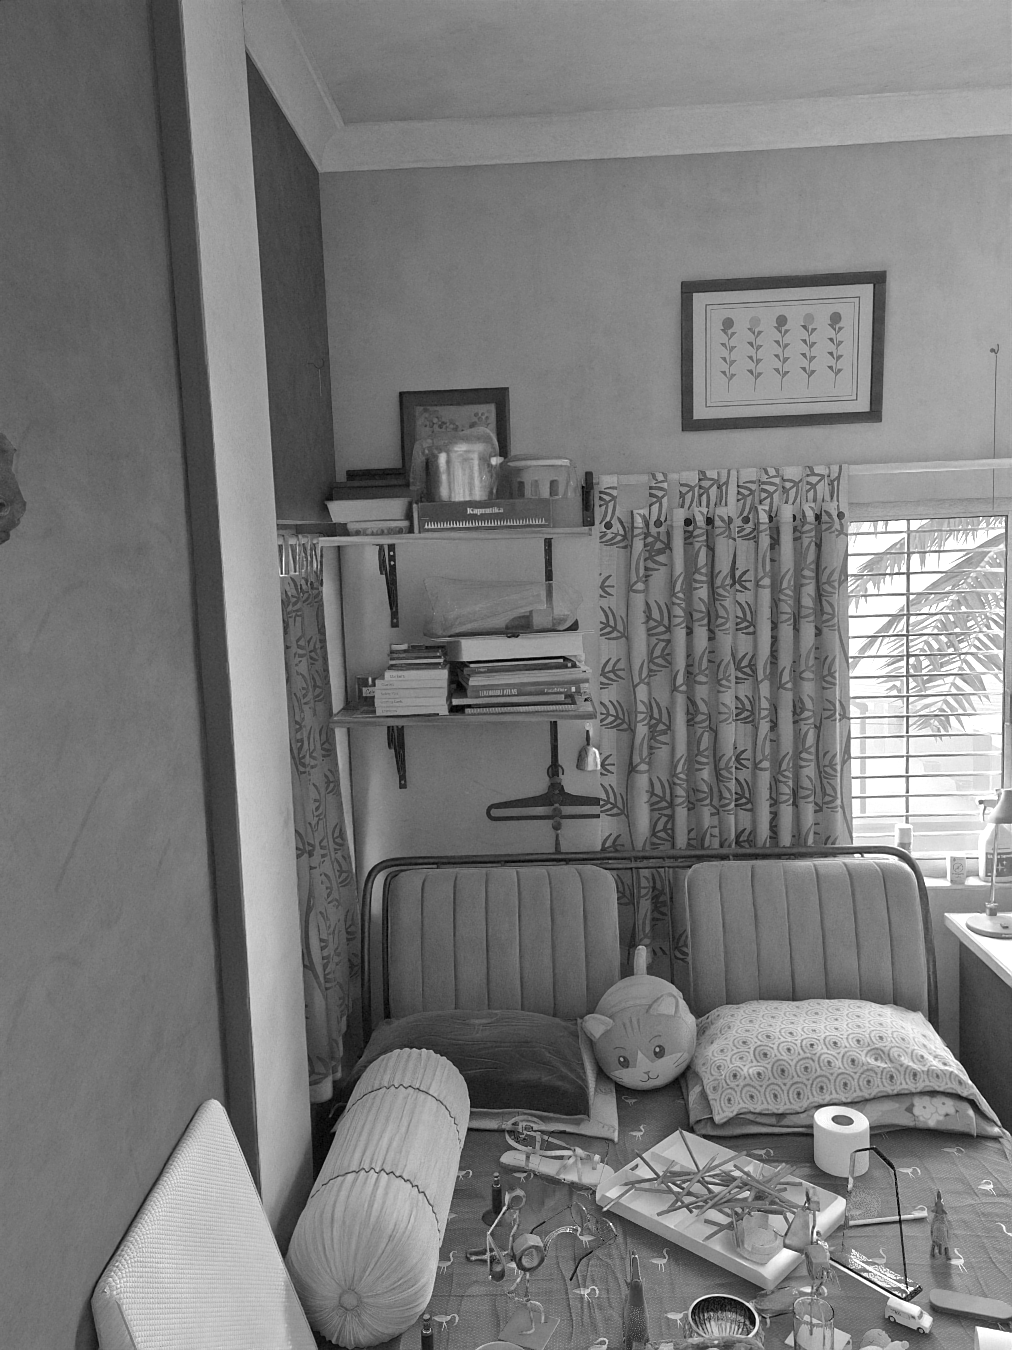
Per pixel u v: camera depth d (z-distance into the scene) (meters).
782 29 2.576
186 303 1.815
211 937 1.892
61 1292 1.292
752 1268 2.043
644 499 3.220
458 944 2.995
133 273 1.628
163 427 1.733
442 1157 2.188
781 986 2.953
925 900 3.001
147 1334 1.404
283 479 2.553
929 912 2.992
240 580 1.976
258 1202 1.822
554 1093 2.581
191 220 1.800
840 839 3.256
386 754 3.331
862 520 3.297
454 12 2.424
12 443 1.230
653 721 3.238
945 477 3.188
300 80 2.696
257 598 2.092
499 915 3.007
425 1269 1.916
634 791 3.197
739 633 3.188
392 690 2.980
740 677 3.207
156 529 1.683
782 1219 2.221
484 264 3.157
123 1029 1.493
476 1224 2.240
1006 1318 1.924
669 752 3.246
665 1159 2.409
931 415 3.169
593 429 3.201
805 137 3.080
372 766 3.337
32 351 1.288
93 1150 1.387
